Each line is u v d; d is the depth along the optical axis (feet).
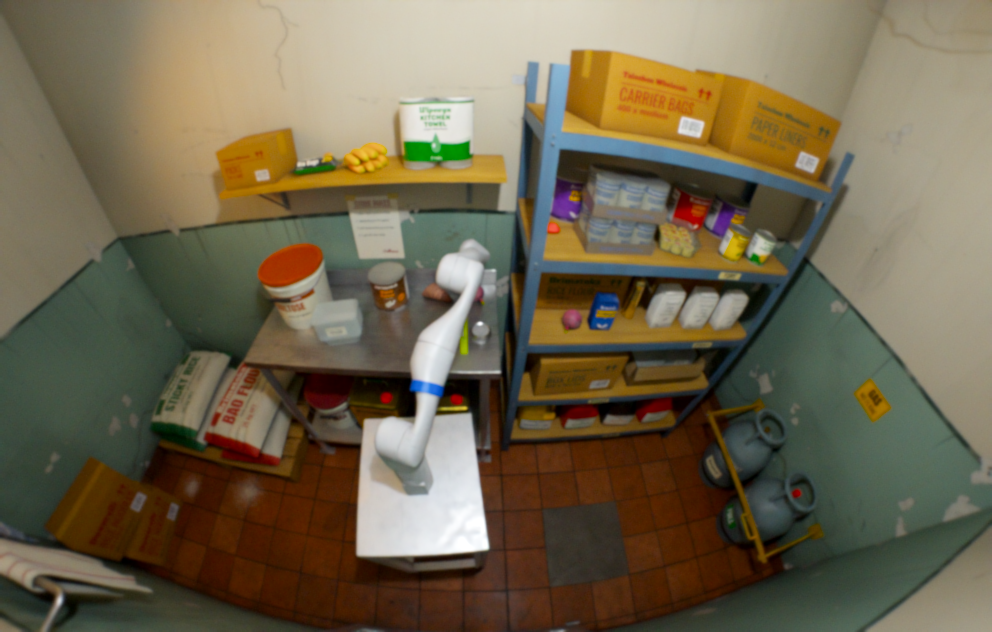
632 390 4.760
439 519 2.559
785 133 2.146
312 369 3.578
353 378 5.072
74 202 2.761
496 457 5.715
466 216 4.199
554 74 1.903
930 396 1.916
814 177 2.384
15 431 1.840
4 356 1.816
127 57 2.050
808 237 2.775
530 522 4.816
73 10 1.469
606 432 5.592
